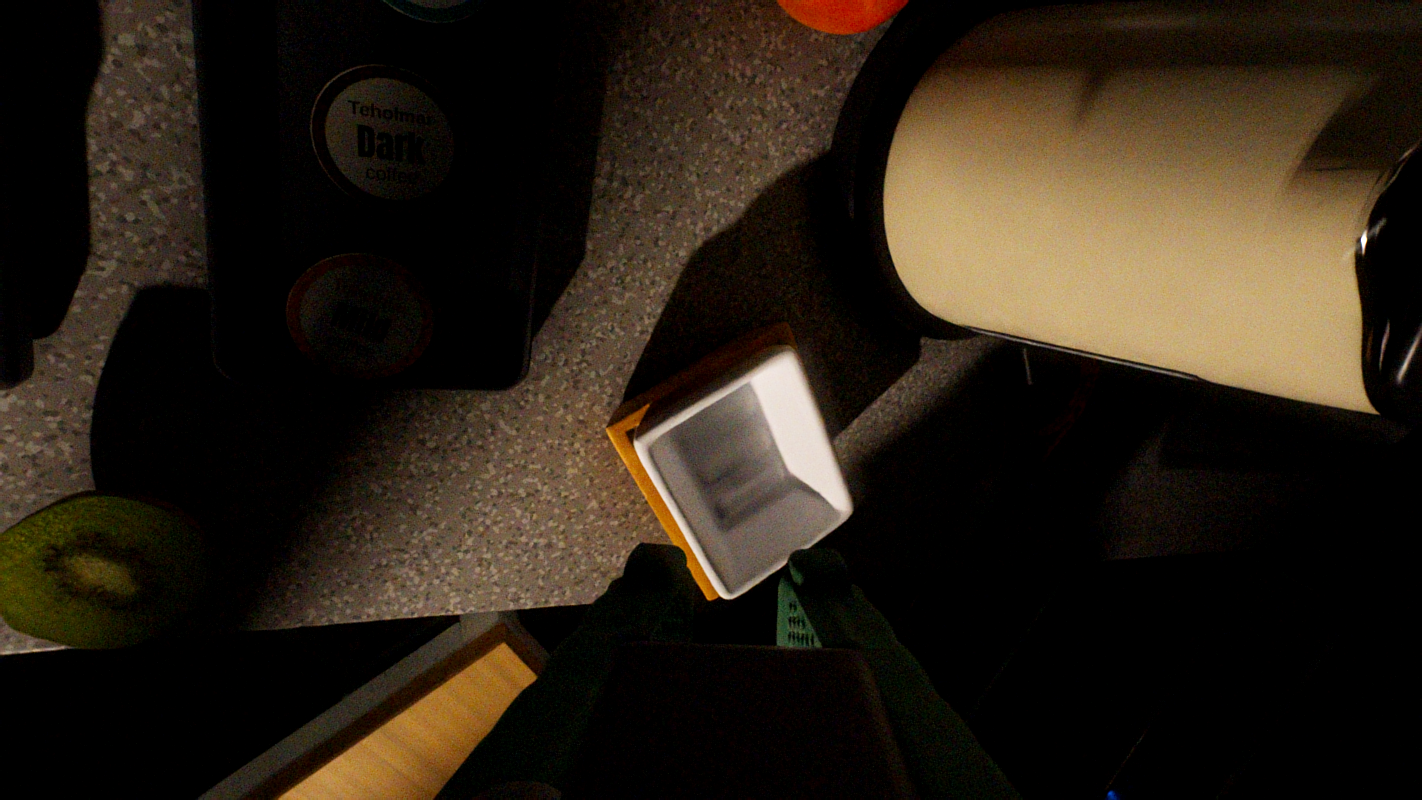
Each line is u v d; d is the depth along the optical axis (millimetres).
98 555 222
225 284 229
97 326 229
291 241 240
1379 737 1688
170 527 232
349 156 203
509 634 352
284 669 1239
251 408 257
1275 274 179
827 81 309
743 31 285
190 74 216
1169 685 1108
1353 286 162
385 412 278
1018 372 423
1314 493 698
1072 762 2001
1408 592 1662
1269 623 1201
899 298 354
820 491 345
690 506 310
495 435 301
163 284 232
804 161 318
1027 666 2162
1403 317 174
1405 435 749
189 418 249
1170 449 545
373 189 209
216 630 280
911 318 355
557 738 112
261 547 276
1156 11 230
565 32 257
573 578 346
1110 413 496
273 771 335
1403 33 168
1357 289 161
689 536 304
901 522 438
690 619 175
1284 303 182
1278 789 1601
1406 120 155
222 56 212
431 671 344
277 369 247
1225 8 212
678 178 296
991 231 257
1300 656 1327
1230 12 208
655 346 319
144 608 232
